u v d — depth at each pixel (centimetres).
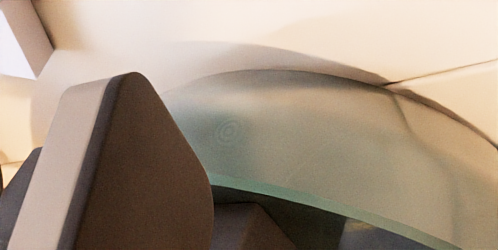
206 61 36.8
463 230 25.4
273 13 32.5
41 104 45.9
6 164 55.4
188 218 7.9
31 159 7.6
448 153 28.2
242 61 35.8
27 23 38.1
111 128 6.8
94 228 6.2
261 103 29.7
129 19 36.5
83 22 38.0
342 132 27.8
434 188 26.3
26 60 38.6
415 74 32.1
